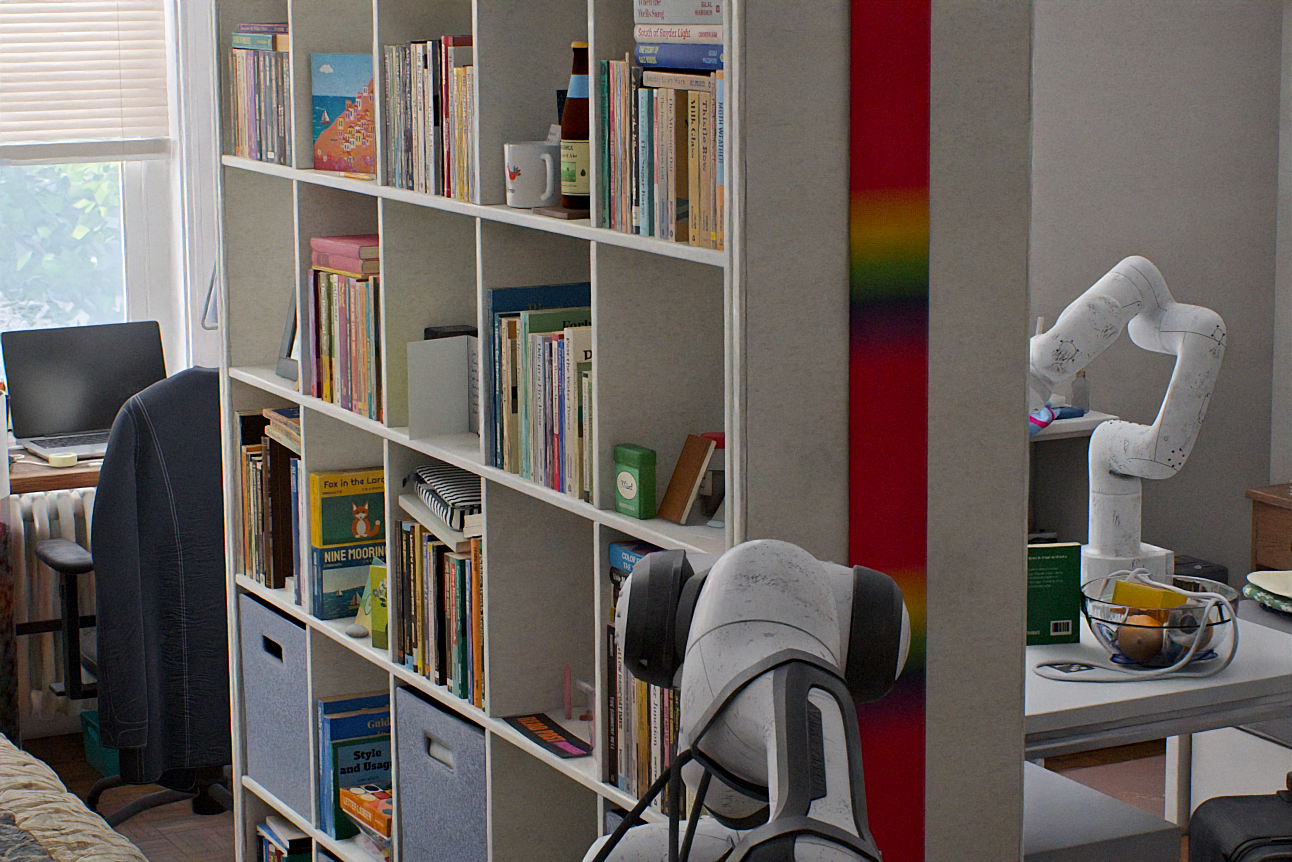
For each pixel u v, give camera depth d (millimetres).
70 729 6724
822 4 3258
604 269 3601
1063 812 4503
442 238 4260
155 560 5436
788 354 3304
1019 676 3515
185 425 5393
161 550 5433
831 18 3266
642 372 3646
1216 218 6897
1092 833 4398
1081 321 4435
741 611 2035
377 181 4215
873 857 1814
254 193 4857
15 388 6146
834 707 1935
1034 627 4378
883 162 3315
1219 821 3753
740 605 2040
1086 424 6413
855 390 3342
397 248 4230
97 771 6418
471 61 3969
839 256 3316
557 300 3953
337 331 4434
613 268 3607
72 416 6192
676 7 3378
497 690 4013
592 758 3820
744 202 3250
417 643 4259
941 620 3452
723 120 3290
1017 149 3404
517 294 3925
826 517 3358
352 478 4584
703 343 3680
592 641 4069
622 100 3511
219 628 5467
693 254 3362
